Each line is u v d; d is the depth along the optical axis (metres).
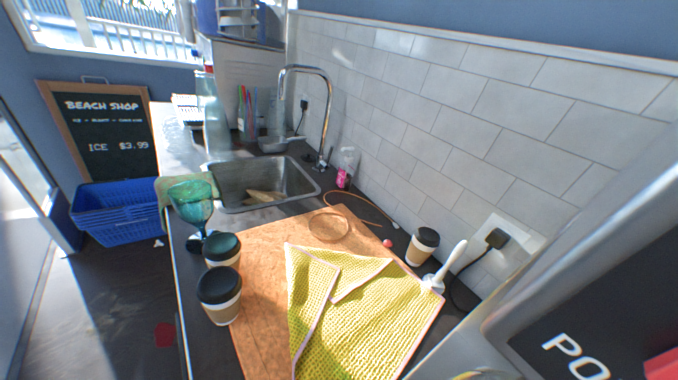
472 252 0.562
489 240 0.500
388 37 0.632
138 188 1.560
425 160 0.616
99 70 1.324
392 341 0.439
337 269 0.537
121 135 1.485
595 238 0.057
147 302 1.227
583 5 0.353
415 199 0.670
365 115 0.766
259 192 0.893
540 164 0.423
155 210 1.419
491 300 0.343
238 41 0.869
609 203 0.075
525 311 0.072
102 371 0.977
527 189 0.446
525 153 0.438
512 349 0.078
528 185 0.444
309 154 0.982
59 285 1.209
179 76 1.537
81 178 1.562
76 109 1.324
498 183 0.485
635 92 0.323
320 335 0.417
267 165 0.947
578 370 0.063
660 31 0.305
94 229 1.306
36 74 1.210
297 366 0.372
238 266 0.450
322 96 0.948
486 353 0.367
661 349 0.050
